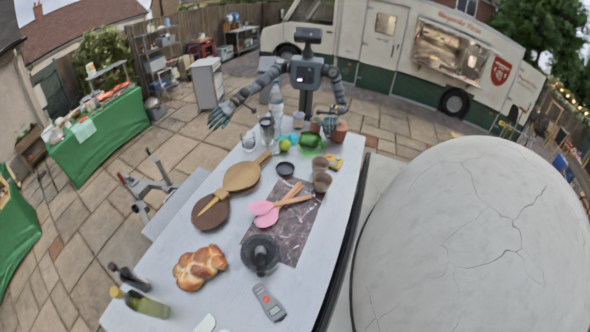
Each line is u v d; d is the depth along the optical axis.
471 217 0.323
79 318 0.864
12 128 1.520
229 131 2.987
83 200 1.869
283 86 4.250
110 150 2.444
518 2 3.261
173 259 0.661
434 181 0.473
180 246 0.705
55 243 1.323
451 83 3.320
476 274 0.247
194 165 2.445
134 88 2.657
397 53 3.530
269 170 1.029
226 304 0.563
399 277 0.387
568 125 3.040
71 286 1.059
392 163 1.091
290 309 0.564
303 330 0.510
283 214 0.843
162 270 0.621
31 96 1.815
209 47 4.815
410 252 0.398
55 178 2.071
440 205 0.405
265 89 3.399
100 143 2.252
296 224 0.809
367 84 4.270
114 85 2.954
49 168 2.224
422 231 0.403
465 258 0.283
